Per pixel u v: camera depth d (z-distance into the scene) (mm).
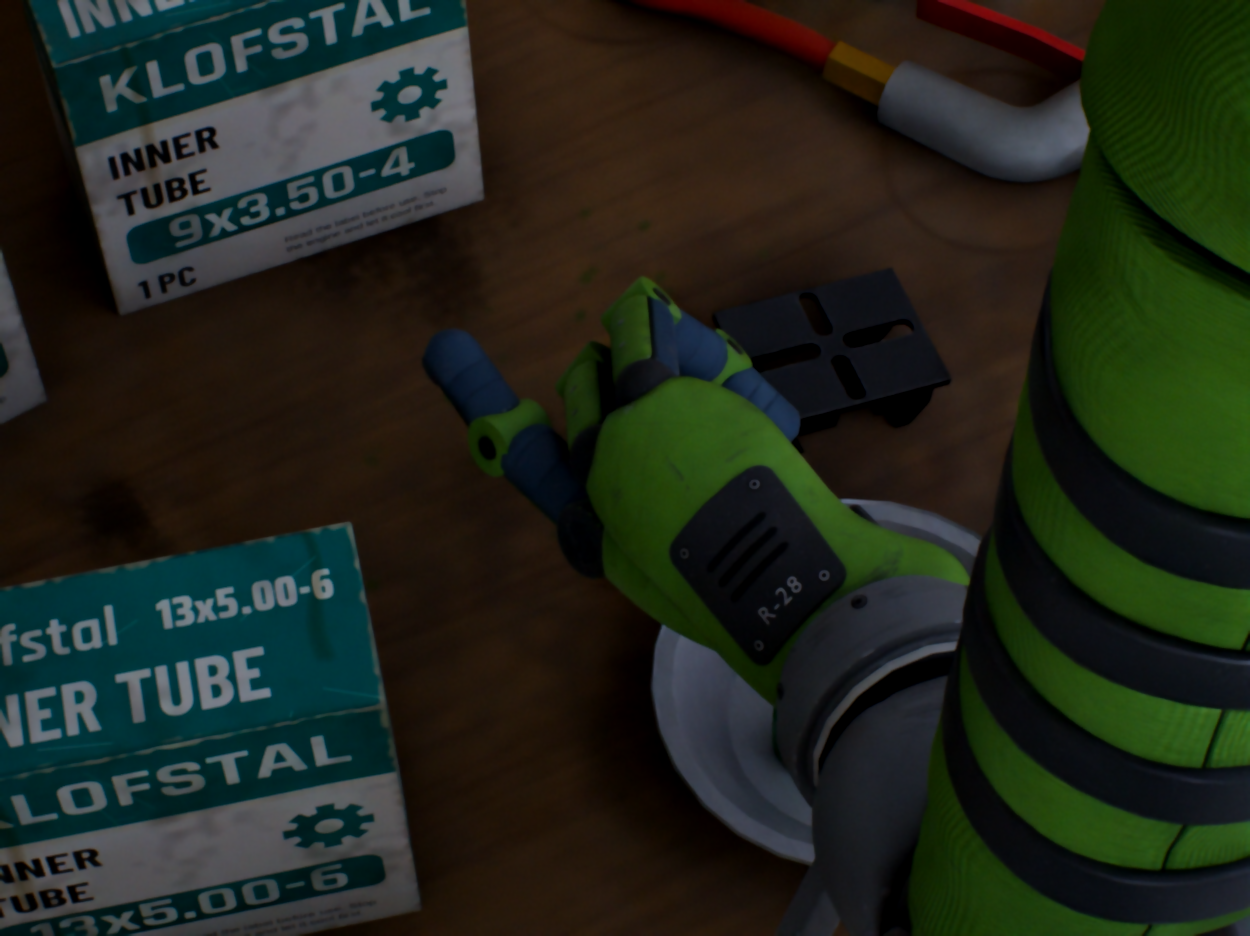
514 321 1055
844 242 1068
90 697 847
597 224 1074
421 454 1030
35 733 842
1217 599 586
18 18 1124
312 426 1036
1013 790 652
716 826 961
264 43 979
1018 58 1105
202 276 1058
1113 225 550
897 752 762
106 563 1012
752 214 1074
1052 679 625
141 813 866
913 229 1069
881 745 762
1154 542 578
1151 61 522
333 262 1069
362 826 898
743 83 1102
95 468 1030
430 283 1063
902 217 1072
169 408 1041
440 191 1068
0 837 861
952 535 980
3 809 849
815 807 773
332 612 858
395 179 1054
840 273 1061
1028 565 611
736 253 1066
